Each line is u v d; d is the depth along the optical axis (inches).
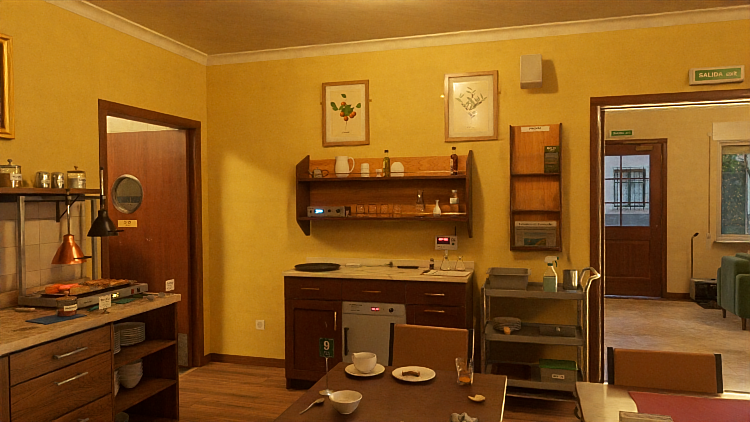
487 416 68.06
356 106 171.33
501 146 159.40
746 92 141.15
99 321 103.73
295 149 177.92
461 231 163.28
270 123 180.24
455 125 162.72
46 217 124.53
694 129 291.41
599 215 151.97
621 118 301.40
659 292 298.08
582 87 152.77
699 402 72.01
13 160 116.80
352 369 85.60
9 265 115.64
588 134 152.62
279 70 178.87
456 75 161.75
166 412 129.06
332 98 173.53
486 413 69.00
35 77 122.05
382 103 169.26
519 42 157.28
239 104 183.31
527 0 134.53
